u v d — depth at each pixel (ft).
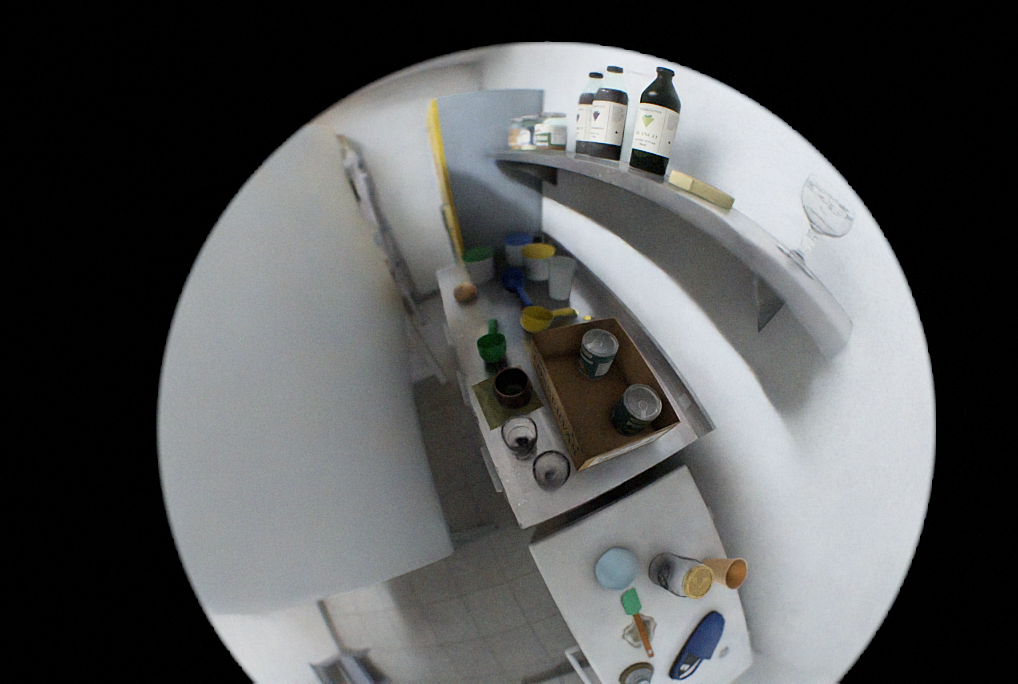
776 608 1.141
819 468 0.834
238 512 0.230
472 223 2.573
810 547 0.876
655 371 2.301
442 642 3.335
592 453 1.958
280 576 0.299
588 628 1.520
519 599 3.859
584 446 1.980
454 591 3.850
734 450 1.667
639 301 2.117
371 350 1.674
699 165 0.626
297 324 0.704
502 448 1.974
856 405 0.484
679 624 1.477
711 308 1.369
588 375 2.177
